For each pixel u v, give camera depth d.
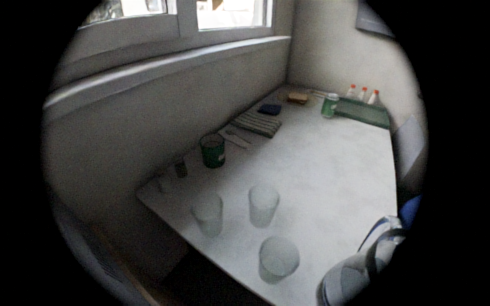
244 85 0.827
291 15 0.991
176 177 0.552
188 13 0.424
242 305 0.784
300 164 0.591
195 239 0.394
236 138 0.722
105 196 0.429
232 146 0.678
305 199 0.477
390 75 0.878
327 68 1.081
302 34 1.058
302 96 1.005
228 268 0.343
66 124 0.303
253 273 0.334
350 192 0.488
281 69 1.150
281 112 0.907
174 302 0.530
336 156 0.620
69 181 0.338
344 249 0.360
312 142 0.691
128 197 0.495
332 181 0.526
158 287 0.547
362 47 0.898
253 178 0.544
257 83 0.931
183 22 0.424
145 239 0.614
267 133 0.708
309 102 0.994
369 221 0.409
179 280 0.881
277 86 1.196
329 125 0.797
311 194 0.490
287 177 0.545
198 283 0.872
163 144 0.544
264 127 0.746
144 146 0.487
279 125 0.779
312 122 0.820
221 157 0.560
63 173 0.323
